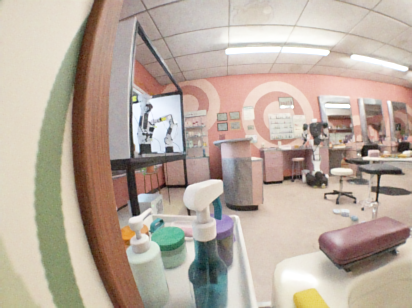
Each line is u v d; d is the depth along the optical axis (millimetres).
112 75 645
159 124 1900
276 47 2267
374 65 2130
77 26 51
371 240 238
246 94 3499
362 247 238
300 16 1486
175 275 253
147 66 2790
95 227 65
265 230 1318
